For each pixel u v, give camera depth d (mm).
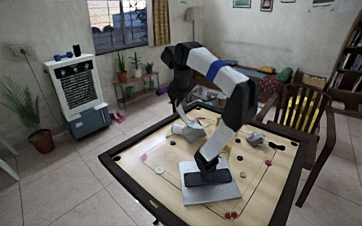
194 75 3511
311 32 2507
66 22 1823
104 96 2566
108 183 1461
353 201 1206
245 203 602
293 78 2432
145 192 641
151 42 2813
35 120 1695
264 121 2339
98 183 1453
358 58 2094
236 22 3303
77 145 1931
